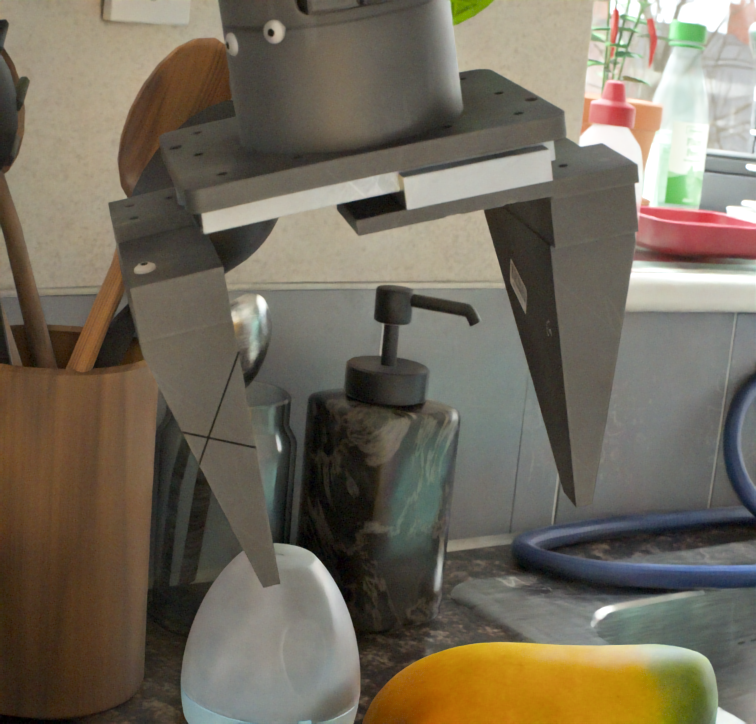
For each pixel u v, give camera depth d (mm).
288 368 879
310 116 381
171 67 598
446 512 843
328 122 381
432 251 921
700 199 1449
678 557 1007
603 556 1004
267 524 419
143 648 729
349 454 810
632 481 1063
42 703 686
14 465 654
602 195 403
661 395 1056
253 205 383
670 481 1086
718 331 1071
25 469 654
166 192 439
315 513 837
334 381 899
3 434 651
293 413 889
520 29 910
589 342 422
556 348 425
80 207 785
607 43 1193
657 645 582
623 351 1023
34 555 665
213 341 396
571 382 425
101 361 653
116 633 698
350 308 891
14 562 666
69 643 682
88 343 643
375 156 380
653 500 1081
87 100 769
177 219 421
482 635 851
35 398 645
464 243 933
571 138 957
